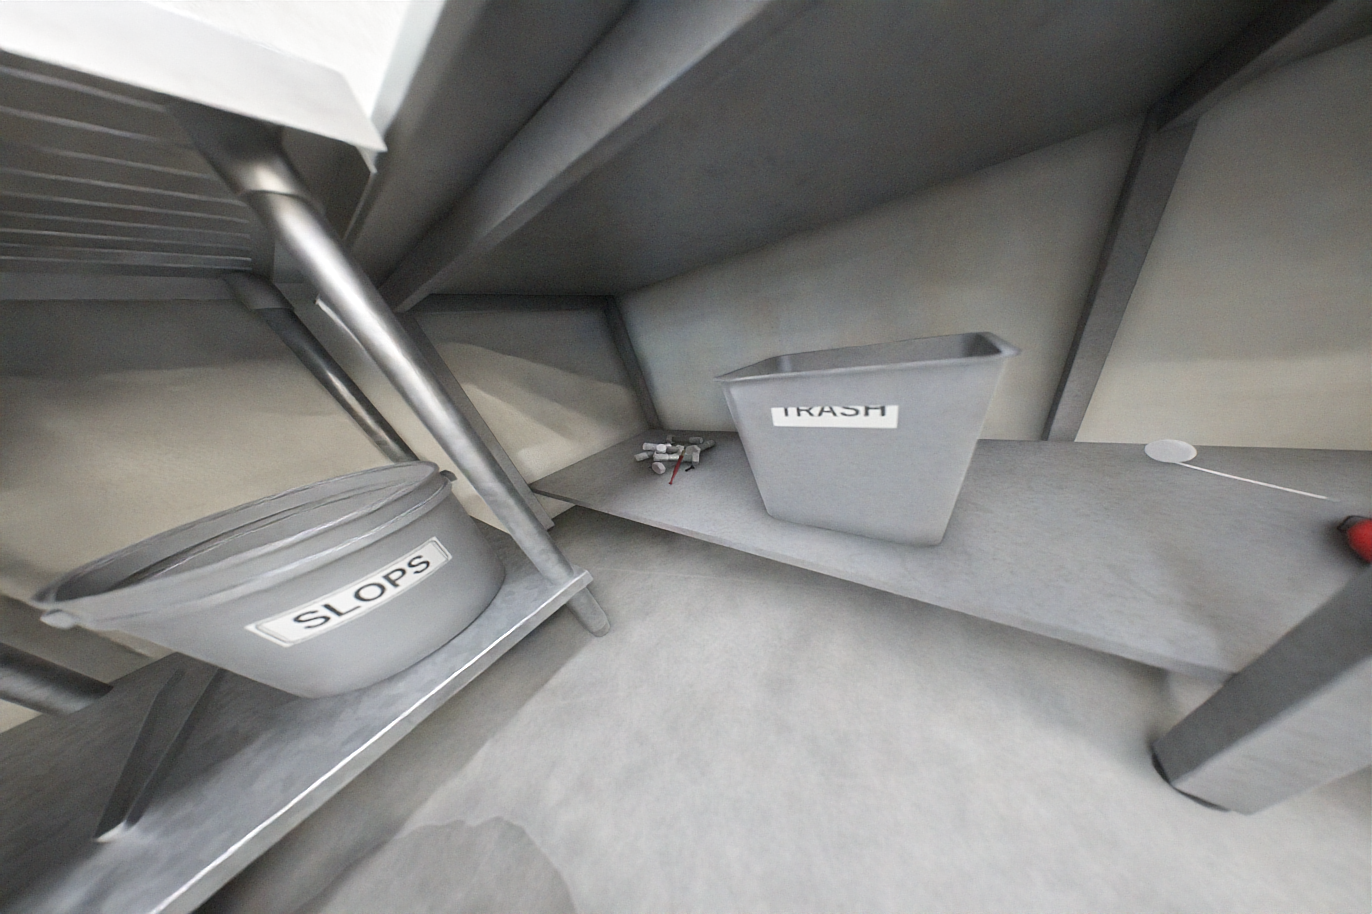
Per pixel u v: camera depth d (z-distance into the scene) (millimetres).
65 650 449
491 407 868
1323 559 323
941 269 639
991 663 422
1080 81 343
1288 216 431
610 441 1213
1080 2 243
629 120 227
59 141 233
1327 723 204
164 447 496
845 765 351
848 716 393
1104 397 620
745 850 306
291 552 292
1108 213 503
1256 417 538
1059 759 328
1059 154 496
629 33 197
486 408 859
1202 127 428
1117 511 434
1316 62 373
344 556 320
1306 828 266
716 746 387
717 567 688
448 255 427
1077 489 492
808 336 846
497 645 401
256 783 292
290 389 590
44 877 253
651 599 632
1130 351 570
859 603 543
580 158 260
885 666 441
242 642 296
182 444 508
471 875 320
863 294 731
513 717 460
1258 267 463
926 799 317
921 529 410
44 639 438
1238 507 405
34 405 421
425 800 385
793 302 819
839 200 571
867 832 303
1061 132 457
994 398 711
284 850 363
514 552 593
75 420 442
